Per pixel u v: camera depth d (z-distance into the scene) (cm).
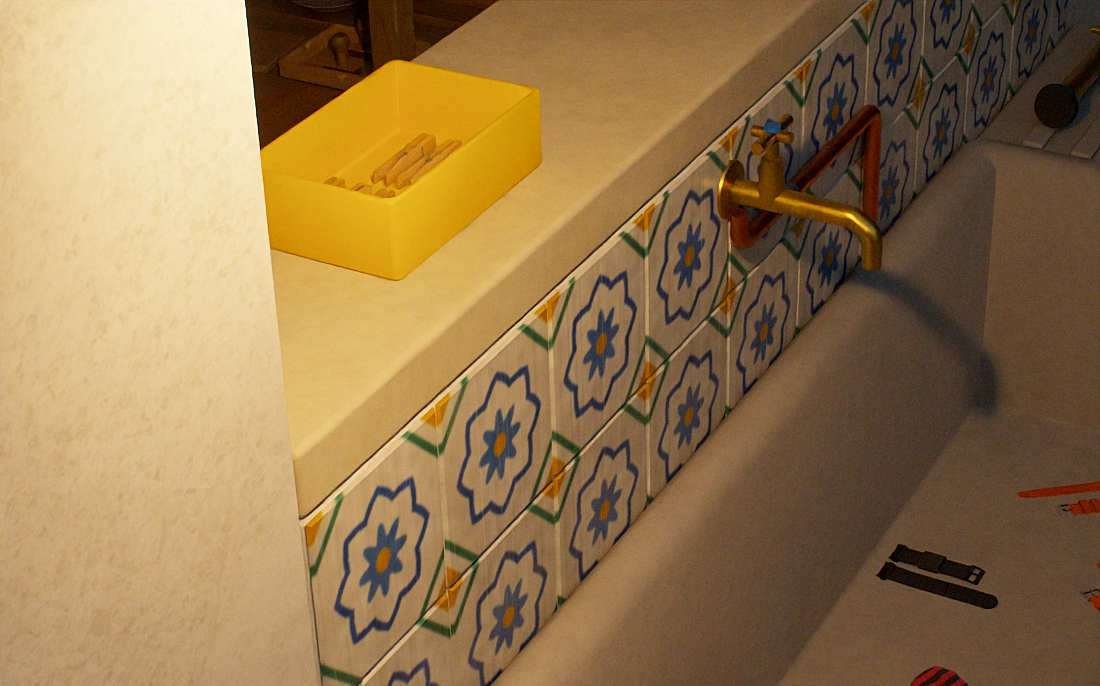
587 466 167.3
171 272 115.2
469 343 146.5
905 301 210.6
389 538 142.2
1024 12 245.3
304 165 156.6
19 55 100.6
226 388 122.2
